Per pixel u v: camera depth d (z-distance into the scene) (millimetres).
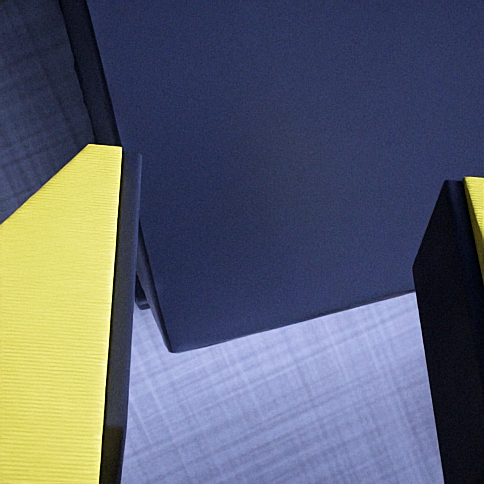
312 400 317
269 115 181
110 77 176
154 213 181
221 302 186
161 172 180
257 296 187
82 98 289
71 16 240
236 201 183
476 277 110
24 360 92
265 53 179
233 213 183
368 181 186
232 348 310
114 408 95
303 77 181
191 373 309
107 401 95
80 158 113
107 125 197
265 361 313
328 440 321
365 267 189
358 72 182
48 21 284
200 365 309
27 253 101
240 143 181
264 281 186
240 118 180
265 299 187
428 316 121
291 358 314
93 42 175
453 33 184
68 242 103
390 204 187
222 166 181
